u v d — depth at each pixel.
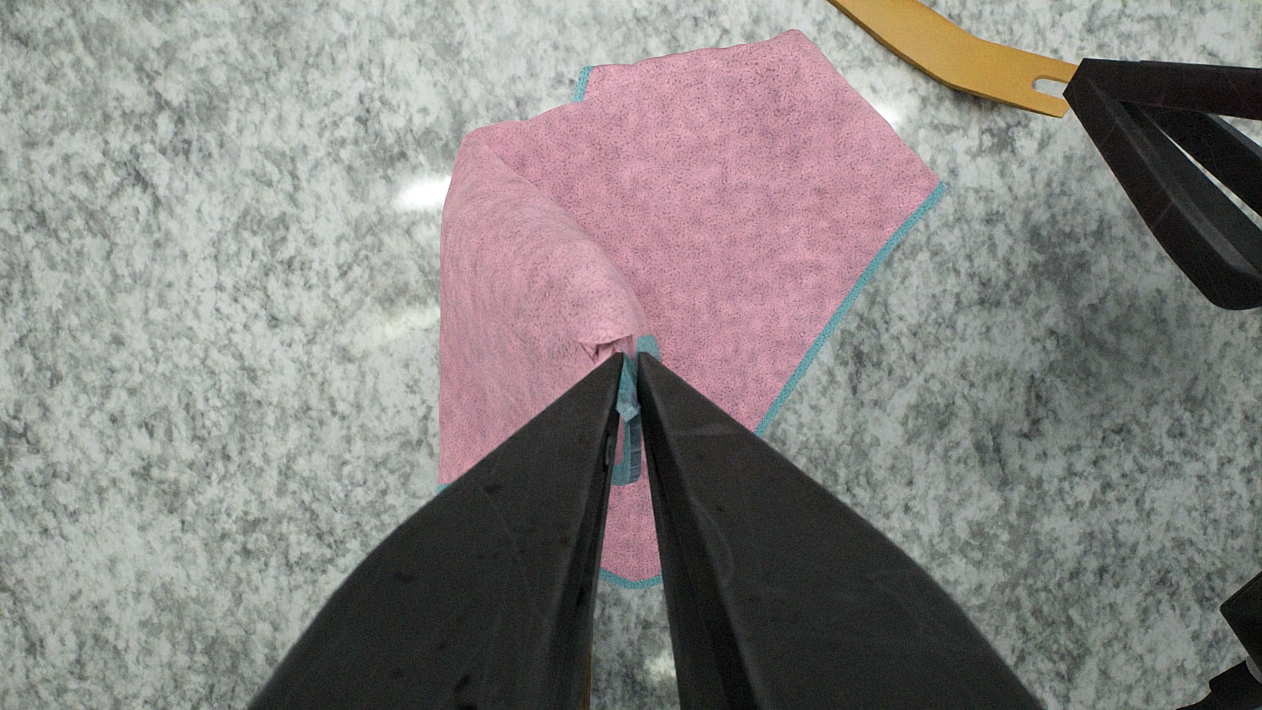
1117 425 0.254
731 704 0.050
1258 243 0.137
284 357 0.250
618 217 0.238
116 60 0.238
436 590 0.051
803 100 0.224
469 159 0.218
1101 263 0.247
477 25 0.237
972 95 0.240
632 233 0.239
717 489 0.066
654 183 0.234
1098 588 0.262
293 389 0.252
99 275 0.247
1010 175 0.244
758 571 0.054
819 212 0.240
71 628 0.262
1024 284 0.248
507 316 0.158
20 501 0.256
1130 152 0.153
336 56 0.238
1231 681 0.177
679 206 0.235
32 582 0.260
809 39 0.227
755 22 0.237
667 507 0.088
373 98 0.240
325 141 0.242
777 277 0.243
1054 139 0.242
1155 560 0.260
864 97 0.240
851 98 0.226
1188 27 0.238
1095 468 0.256
